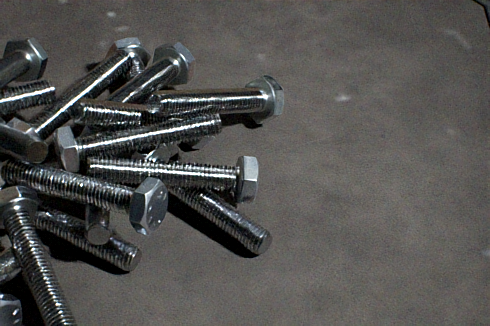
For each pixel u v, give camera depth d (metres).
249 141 0.432
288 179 0.416
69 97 0.424
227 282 0.377
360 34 0.494
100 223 0.368
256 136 0.434
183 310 0.368
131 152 0.427
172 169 0.386
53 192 0.377
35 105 0.418
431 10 0.512
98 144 0.390
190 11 0.499
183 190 0.395
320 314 0.367
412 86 0.466
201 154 0.426
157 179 0.364
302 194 0.410
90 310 0.368
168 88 0.456
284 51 0.480
